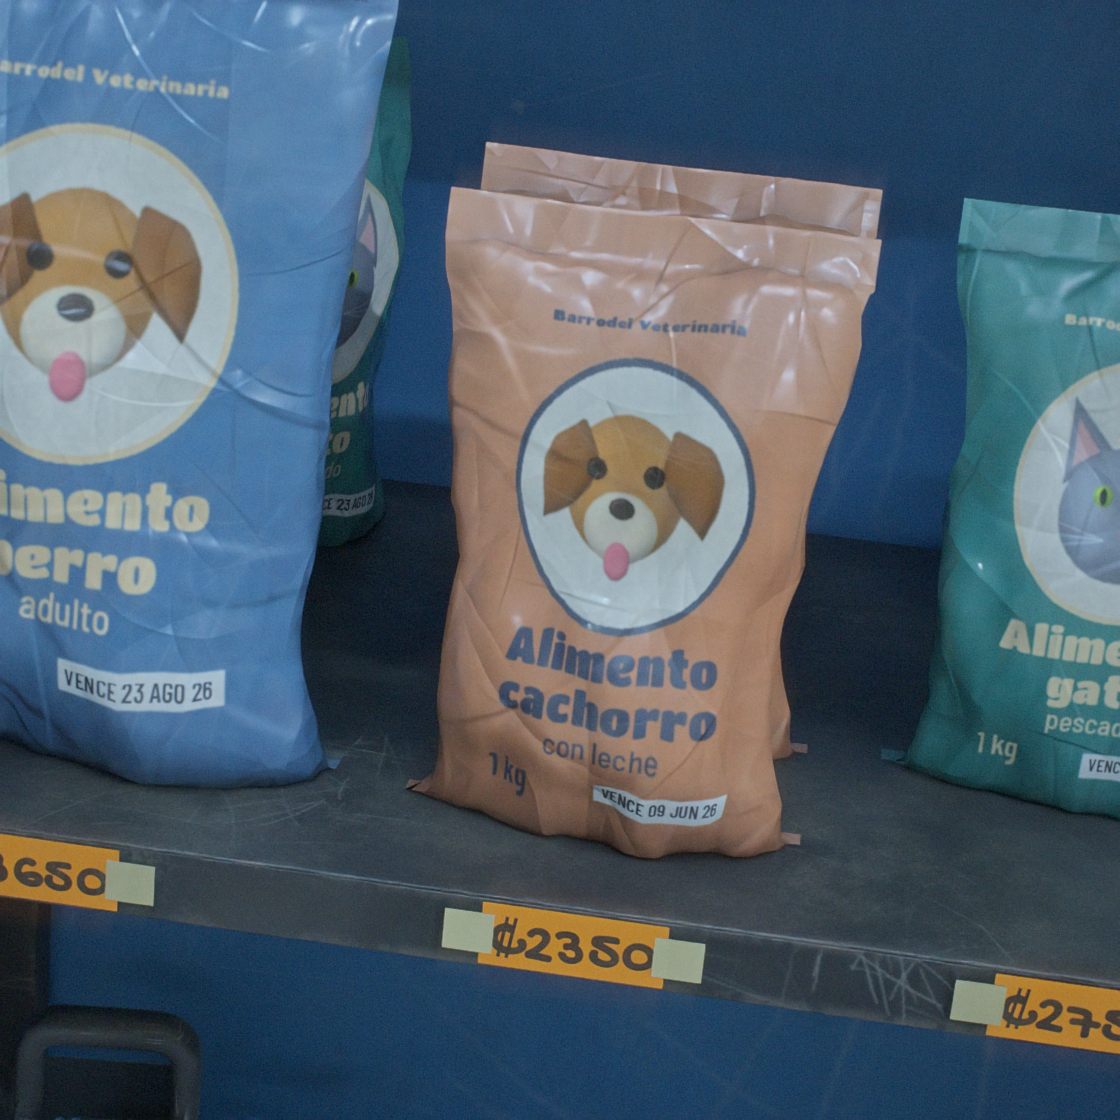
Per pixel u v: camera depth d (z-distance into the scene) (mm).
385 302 1097
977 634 920
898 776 960
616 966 845
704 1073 1329
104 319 839
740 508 832
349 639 1033
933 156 1161
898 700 1027
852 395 1202
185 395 844
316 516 877
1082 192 1159
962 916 861
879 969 836
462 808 901
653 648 848
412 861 861
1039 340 894
